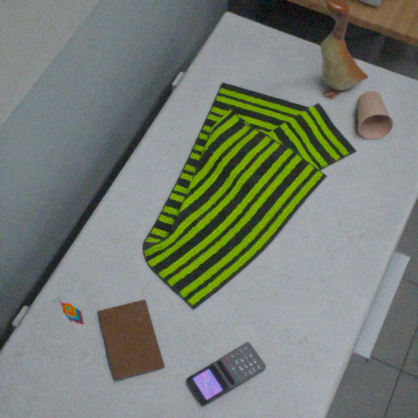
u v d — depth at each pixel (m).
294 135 1.937
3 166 1.586
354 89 2.032
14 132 1.573
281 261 1.773
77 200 2.011
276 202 1.849
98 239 1.791
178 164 1.902
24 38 1.472
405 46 3.289
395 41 3.302
